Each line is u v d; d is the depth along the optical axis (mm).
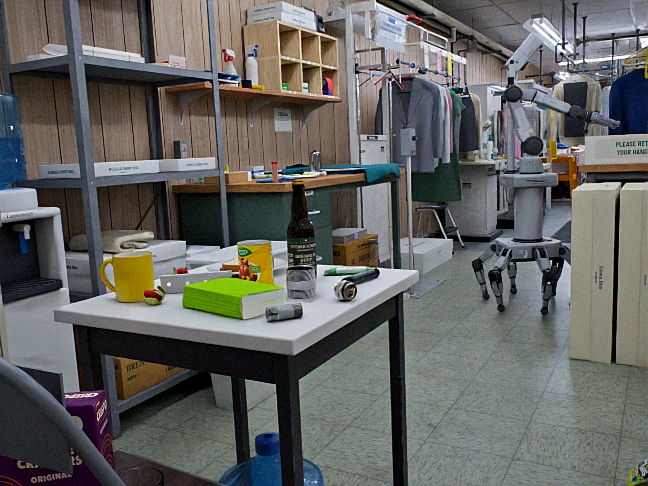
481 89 7291
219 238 2999
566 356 2935
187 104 3083
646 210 2646
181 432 2308
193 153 3217
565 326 3409
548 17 7122
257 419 2392
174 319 1116
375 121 5044
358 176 3391
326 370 2893
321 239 3113
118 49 2753
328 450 2118
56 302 2025
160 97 2996
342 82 4686
